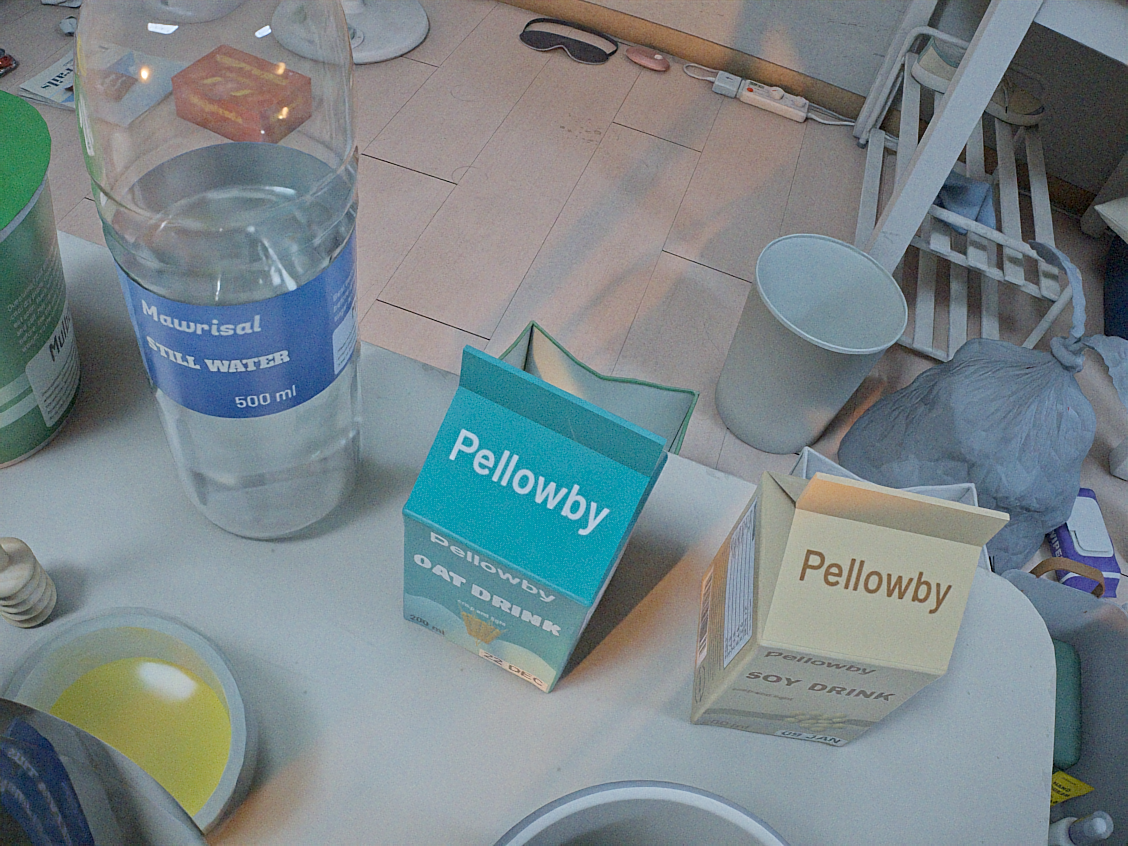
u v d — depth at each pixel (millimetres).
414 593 267
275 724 258
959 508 216
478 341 1314
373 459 320
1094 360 1561
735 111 1811
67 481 291
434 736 266
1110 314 1541
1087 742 1027
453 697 274
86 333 329
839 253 1207
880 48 1749
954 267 1547
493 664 283
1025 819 279
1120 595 1246
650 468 219
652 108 1760
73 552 277
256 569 287
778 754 281
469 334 1319
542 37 1843
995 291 1530
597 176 1594
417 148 1557
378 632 282
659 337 1383
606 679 287
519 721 273
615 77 1807
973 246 1275
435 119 1617
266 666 268
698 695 278
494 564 230
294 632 277
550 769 266
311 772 252
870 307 1216
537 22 1892
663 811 181
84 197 1355
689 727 282
